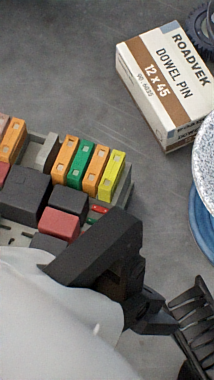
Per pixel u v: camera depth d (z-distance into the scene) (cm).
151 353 62.2
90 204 61.9
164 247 65.4
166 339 62.6
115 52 72.2
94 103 70.3
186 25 71.9
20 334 13.5
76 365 13.5
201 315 57.0
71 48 72.4
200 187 58.4
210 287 64.1
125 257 36.9
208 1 74.3
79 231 60.6
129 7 74.0
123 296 38.4
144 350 62.3
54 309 15.6
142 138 69.0
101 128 69.4
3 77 71.2
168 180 67.6
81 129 69.3
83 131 69.3
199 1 74.3
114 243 35.5
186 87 66.8
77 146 61.2
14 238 60.9
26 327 13.8
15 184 59.6
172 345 62.4
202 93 66.6
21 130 61.3
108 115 69.8
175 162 68.2
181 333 56.6
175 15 73.7
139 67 67.5
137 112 70.0
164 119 65.7
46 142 61.2
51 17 73.6
